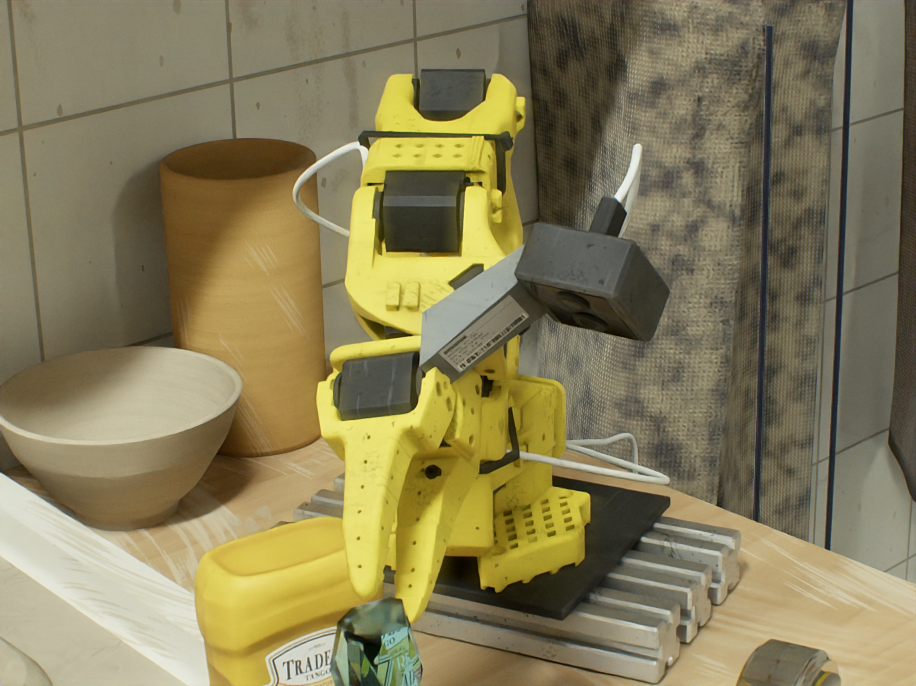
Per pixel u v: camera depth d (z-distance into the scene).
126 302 1.235
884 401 1.833
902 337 1.795
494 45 1.391
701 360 1.345
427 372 0.750
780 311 1.520
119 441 1.058
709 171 1.310
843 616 1.009
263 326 1.178
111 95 1.190
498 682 0.959
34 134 1.161
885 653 0.973
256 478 1.181
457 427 0.767
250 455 1.208
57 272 1.196
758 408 1.356
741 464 1.530
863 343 1.786
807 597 1.029
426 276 0.788
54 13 1.149
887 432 1.849
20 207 1.167
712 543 1.021
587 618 0.956
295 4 1.266
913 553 1.935
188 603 0.938
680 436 1.360
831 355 1.757
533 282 0.731
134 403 1.182
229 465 1.199
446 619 0.994
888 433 1.851
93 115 1.185
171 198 1.168
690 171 1.306
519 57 1.410
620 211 0.743
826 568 1.058
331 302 1.349
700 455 1.367
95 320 1.223
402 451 0.746
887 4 1.688
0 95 1.139
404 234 0.810
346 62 1.306
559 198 1.424
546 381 1.024
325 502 1.082
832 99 1.667
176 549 1.097
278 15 1.259
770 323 1.518
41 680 0.887
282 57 1.270
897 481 1.882
